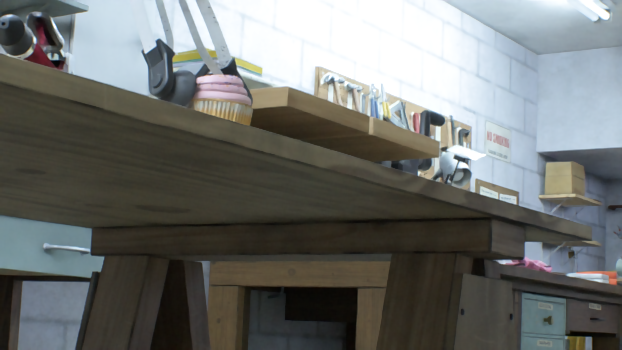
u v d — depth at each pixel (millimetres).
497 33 6409
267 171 954
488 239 1202
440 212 1186
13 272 3154
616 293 5227
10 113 748
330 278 3908
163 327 1534
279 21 4686
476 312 1216
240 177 996
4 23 735
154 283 1456
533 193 6712
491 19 6173
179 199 1175
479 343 1219
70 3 3380
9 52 756
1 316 3342
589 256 7410
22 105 719
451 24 5949
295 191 1072
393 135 1182
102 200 1215
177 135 803
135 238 1480
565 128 6692
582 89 6668
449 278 1205
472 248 1211
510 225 1242
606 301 5277
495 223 1211
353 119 1120
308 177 978
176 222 1412
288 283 4002
